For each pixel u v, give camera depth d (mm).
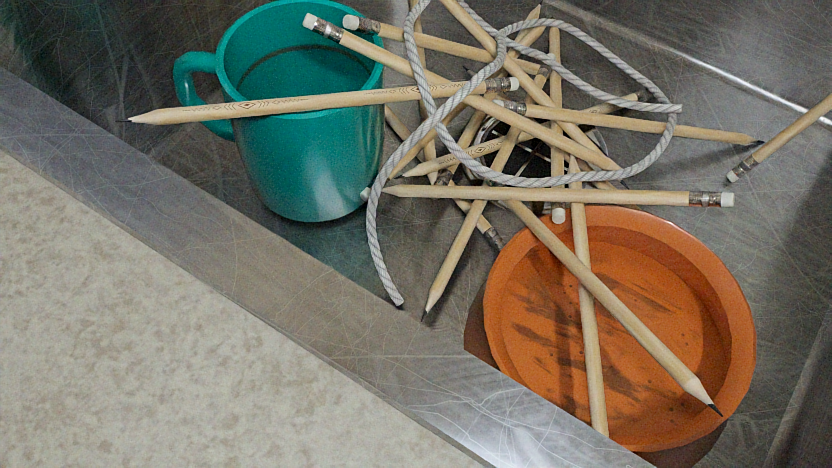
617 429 367
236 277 230
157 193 246
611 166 403
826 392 365
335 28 358
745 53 483
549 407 212
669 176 457
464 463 205
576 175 385
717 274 376
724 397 344
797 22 451
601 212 392
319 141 367
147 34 412
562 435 207
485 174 376
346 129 368
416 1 521
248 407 212
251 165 399
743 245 433
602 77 498
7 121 259
